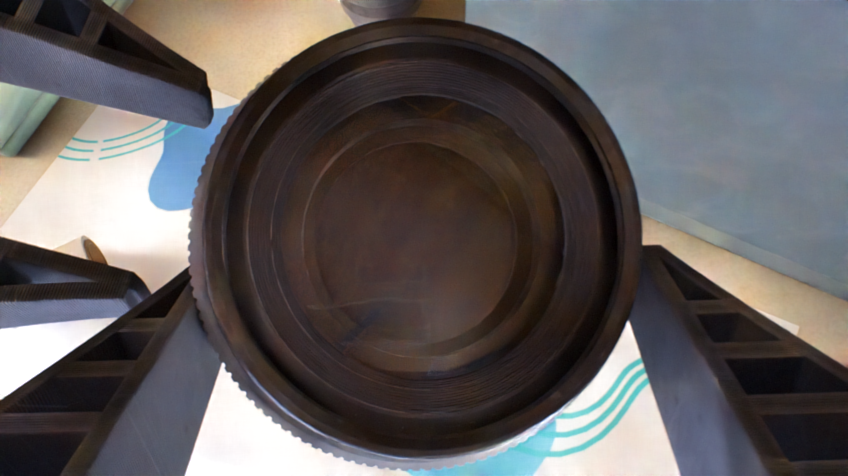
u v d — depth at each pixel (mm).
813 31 234
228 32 494
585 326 88
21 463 73
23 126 446
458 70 89
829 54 239
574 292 89
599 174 91
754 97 273
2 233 433
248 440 370
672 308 84
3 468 73
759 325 80
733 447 66
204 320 91
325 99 87
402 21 86
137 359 81
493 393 86
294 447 367
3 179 451
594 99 324
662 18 263
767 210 330
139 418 75
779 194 316
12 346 400
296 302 85
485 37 87
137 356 89
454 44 89
